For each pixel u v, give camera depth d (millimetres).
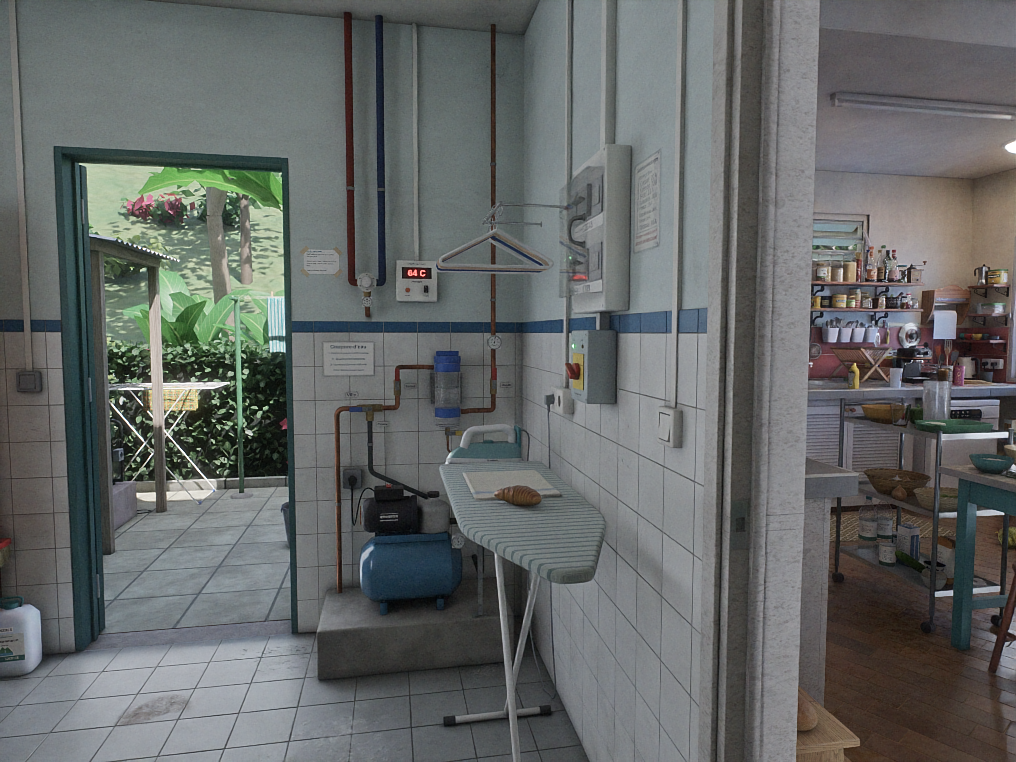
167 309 6680
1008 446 2757
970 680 2510
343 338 2844
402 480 2935
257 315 7278
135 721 2235
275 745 2106
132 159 2685
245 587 3411
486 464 2311
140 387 5004
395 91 2825
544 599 2608
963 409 4875
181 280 6903
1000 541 4123
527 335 2880
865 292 5379
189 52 2659
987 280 5437
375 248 2852
